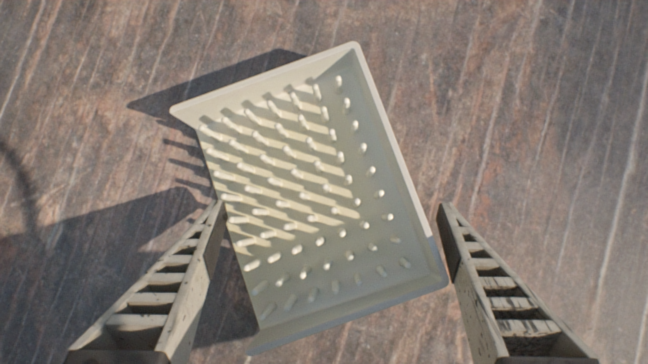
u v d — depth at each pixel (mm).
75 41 209
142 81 205
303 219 186
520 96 194
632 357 179
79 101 205
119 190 199
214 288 192
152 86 204
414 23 201
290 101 191
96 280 195
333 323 157
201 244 151
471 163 192
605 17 196
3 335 194
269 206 189
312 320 168
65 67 208
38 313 194
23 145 204
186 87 203
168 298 131
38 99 207
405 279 177
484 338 123
